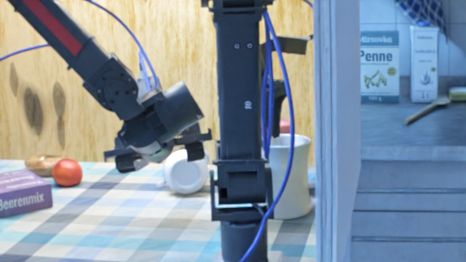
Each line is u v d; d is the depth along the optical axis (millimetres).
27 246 1162
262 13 945
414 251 1689
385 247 1698
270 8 1496
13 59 1632
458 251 1672
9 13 1611
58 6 1057
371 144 1644
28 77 1634
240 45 927
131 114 1089
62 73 1616
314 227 1206
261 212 995
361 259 1714
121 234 1205
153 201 1366
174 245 1152
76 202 1373
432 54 2039
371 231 1696
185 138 1215
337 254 957
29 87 1639
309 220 1239
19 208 1309
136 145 1116
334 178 926
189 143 1222
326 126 914
